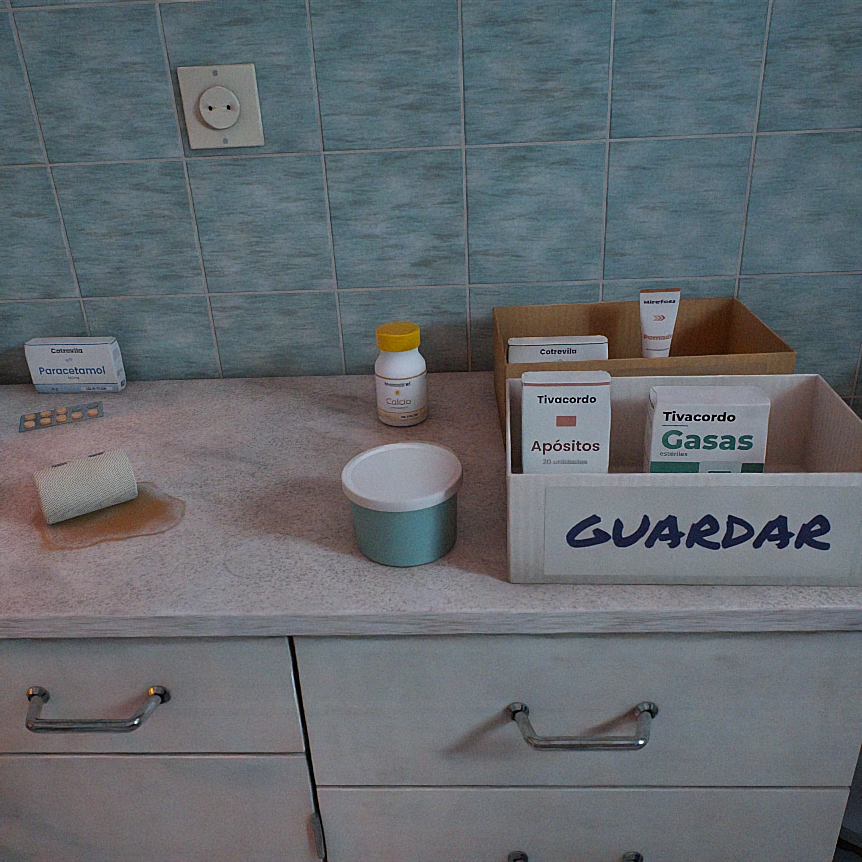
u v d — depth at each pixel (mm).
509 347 845
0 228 915
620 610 557
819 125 832
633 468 722
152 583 608
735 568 566
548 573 580
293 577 607
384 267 916
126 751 655
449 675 605
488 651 594
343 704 623
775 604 553
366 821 679
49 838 705
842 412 625
